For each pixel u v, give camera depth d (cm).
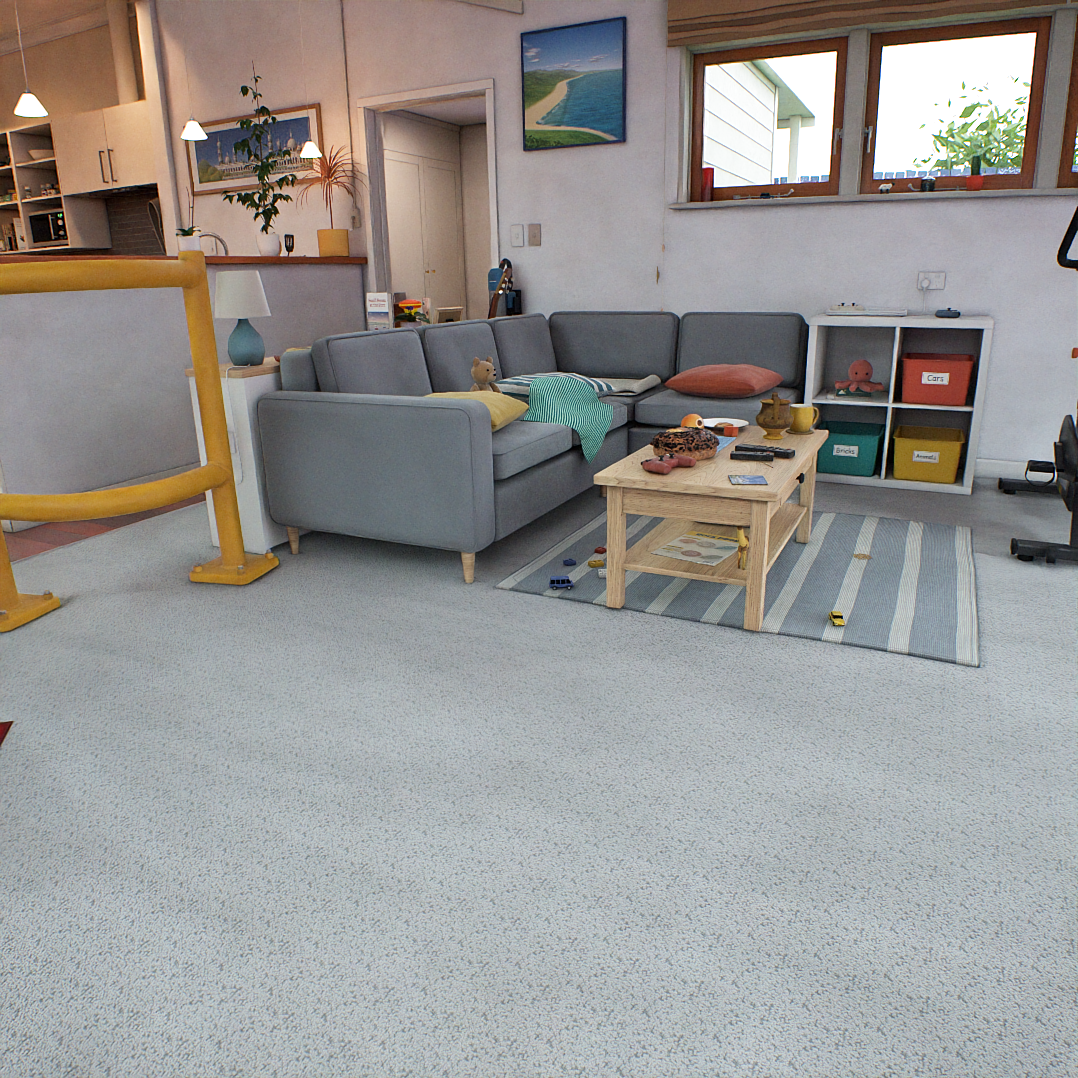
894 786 157.1
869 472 381.3
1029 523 319.3
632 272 442.1
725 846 142.0
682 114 406.5
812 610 239.6
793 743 172.9
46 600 252.5
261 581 274.6
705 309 430.5
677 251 428.1
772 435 275.7
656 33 400.5
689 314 408.4
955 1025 105.3
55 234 650.3
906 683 196.8
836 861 137.3
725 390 351.3
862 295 394.5
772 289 412.5
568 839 144.9
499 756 171.0
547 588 261.4
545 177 448.0
